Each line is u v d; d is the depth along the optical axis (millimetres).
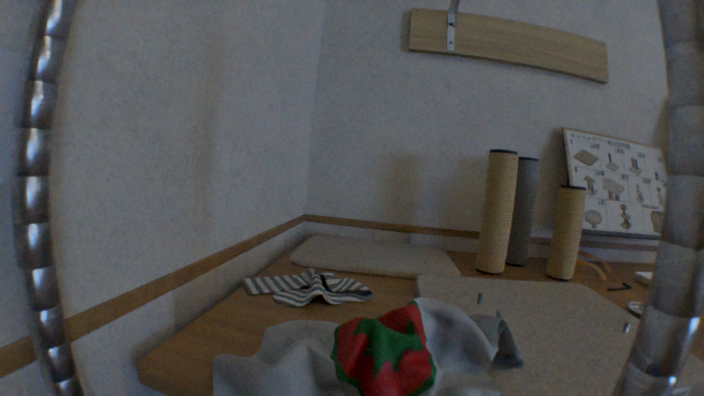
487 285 498
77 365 185
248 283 485
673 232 73
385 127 865
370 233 891
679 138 71
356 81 868
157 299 305
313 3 751
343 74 872
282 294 457
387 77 853
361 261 634
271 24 527
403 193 871
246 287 468
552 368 243
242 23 425
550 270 613
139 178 273
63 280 183
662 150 699
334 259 632
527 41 757
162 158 305
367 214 890
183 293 356
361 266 600
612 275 624
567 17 745
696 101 63
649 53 697
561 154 789
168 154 314
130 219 264
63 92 170
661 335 70
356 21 854
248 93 487
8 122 113
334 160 894
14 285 137
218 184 431
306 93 805
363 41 855
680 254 69
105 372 217
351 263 614
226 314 373
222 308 388
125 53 225
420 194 864
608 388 194
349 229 899
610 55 730
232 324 350
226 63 405
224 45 390
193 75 336
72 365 131
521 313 380
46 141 117
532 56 759
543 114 789
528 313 379
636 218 653
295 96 722
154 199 298
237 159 481
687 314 64
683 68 66
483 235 648
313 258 625
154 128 286
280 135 658
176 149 327
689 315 63
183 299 355
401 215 876
